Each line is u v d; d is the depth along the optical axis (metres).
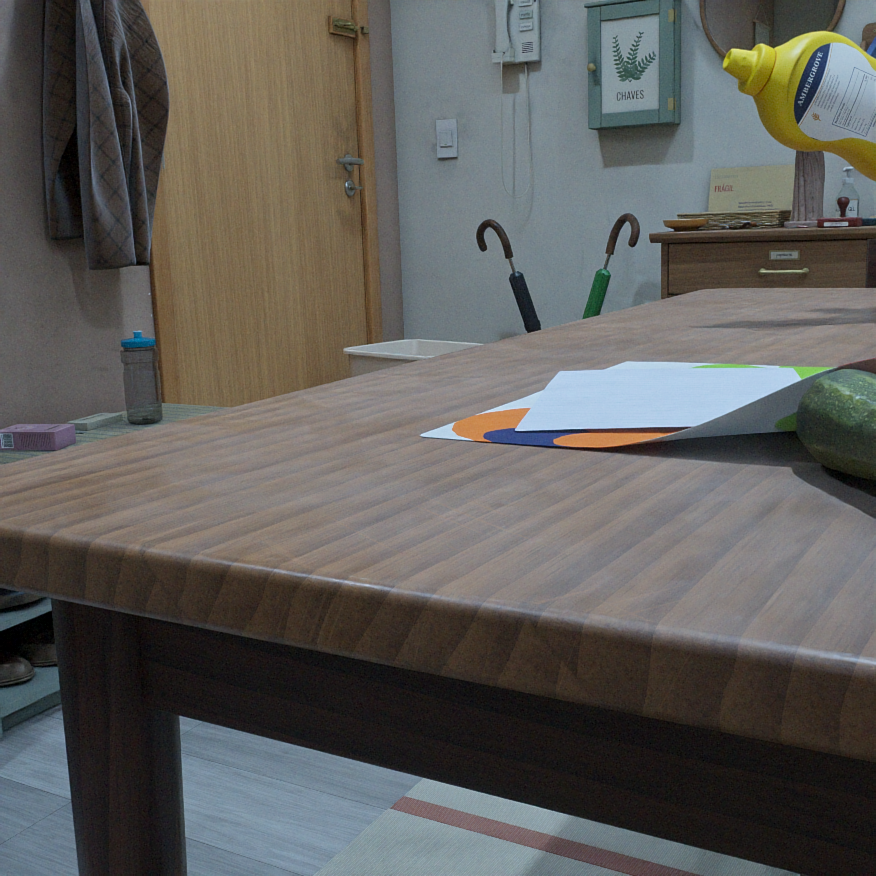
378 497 0.413
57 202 2.304
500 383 0.685
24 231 2.295
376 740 0.401
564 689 0.288
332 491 0.425
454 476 0.442
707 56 2.994
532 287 3.380
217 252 2.822
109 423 2.245
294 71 3.049
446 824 1.559
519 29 3.219
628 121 3.062
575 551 0.338
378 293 3.463
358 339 3.412
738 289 1.406
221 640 0.431
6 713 1.881
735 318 1.036
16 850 1.541
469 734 0.380
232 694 0.434
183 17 2.661
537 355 0.815
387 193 3.499
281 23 2.986
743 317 1.043
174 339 2.681
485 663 0.299
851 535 0.344
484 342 3.498
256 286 2.966
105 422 2.233
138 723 0.461
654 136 3.106
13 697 1.911
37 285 2.332
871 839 0.316
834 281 2.560
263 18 2.920
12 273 2.275
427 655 0.308
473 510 0.389
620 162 3.169
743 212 2.774
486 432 0.527
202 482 0.448
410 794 1.644
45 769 1.770
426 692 0.386
